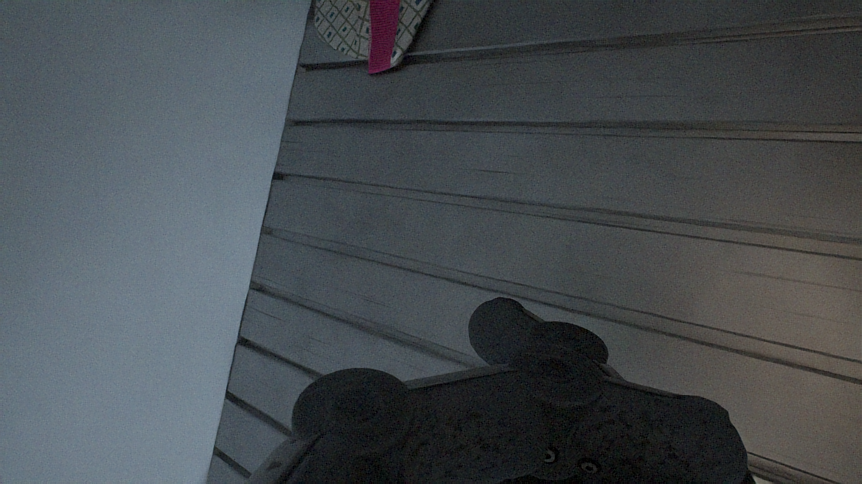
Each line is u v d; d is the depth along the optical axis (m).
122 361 0.366
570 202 0.290
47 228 0.311
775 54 0.241
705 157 0.252
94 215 0.333
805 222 0.225
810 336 0.218
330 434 0.058
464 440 0.062
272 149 0.453
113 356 0.359
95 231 0.335
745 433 0.226
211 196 0.407
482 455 0.063
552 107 0.305
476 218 0.325
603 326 0.269
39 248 0.309
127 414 0.376
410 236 0.355
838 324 0.213
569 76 0.302
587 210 0.290
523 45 0.325
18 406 0.313
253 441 0.421
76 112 0.314
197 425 0.432
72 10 0.304
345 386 0.066
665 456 0.064
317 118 0.435
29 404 0.318
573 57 0.302
